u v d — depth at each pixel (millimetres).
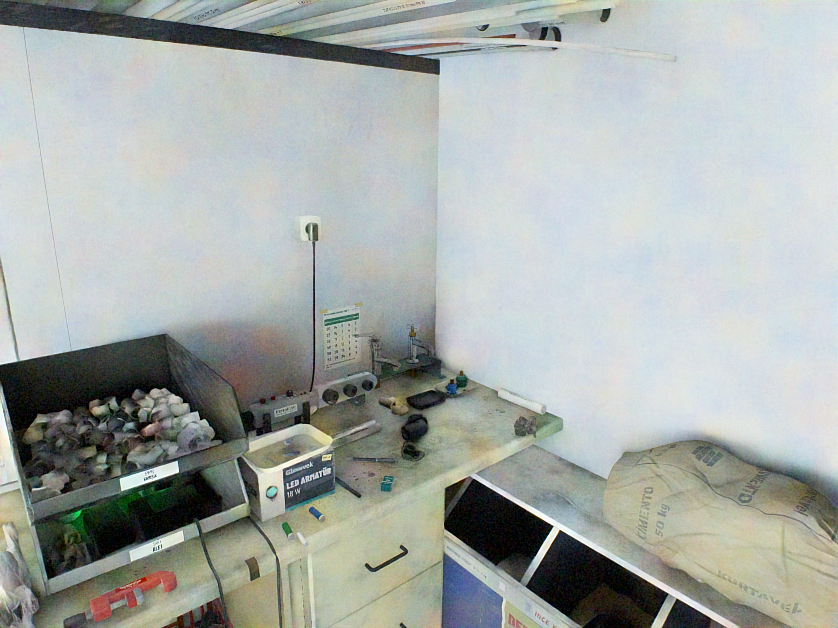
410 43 1557
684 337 1425
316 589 1295
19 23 1168
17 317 1284
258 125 1563
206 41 1424
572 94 1554
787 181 1188
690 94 1312
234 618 1672
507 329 1892
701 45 1273
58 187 1284
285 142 1626
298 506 1306
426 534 1511
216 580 1077
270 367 1750
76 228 1326
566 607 1609
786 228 1205
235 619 1665
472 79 1825
